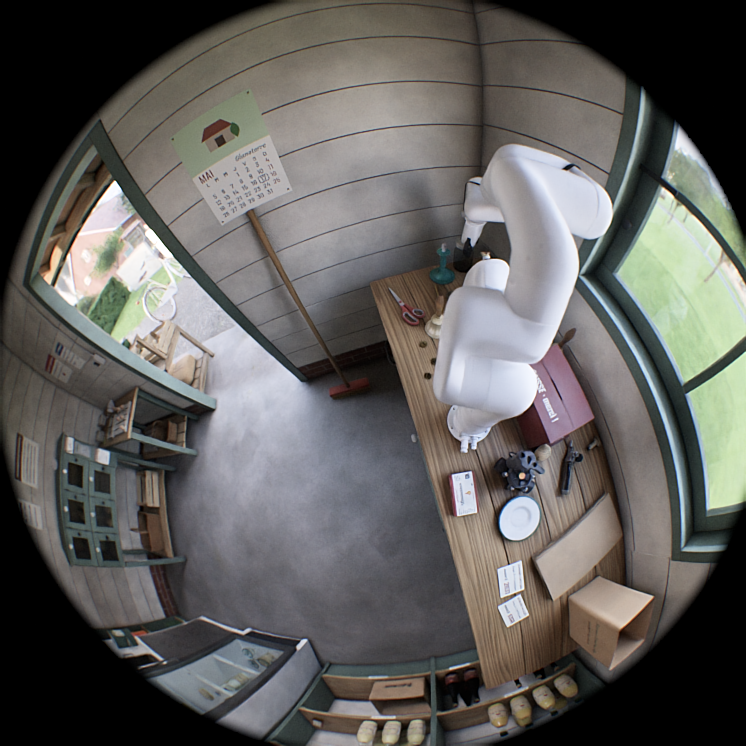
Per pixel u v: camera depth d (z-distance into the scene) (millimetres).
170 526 1303
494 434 552
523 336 230
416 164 583
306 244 792
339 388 1586
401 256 964
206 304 2626
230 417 1729
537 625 261
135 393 1080
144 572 788
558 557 342
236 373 1928
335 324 1278
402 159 560
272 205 602
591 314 435
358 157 530
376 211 738
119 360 836
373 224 788
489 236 790
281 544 1222
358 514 1275
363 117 400
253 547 1218
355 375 1711
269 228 677
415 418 609
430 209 766
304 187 582
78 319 475
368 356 1680
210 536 1263
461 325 251
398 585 1023
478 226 565
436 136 484
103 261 5843
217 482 1479
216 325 2336
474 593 370
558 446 497
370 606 966
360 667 665
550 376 467
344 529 1240
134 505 1148
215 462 1561
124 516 953
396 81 289
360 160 542
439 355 312
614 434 412
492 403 311
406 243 904
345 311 1204
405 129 456
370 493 1327
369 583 1051
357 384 1575
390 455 1417
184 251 591
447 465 540
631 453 340
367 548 1166
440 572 1027
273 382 1807
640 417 313
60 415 542
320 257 867
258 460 1525
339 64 210
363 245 868
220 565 1140
